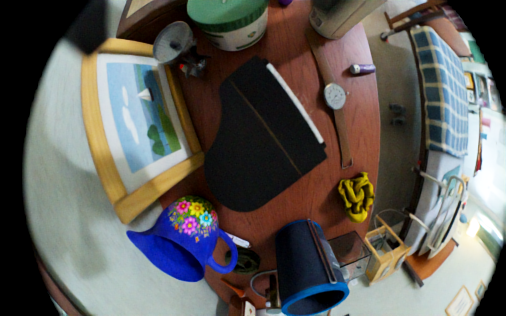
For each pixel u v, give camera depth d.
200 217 0.180
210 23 0.093
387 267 0.816
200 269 0.172
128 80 0.095
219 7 0.085
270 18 0.146
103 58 0.053
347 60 0.169
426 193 0.716
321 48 0.162
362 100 0.192
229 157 0.139
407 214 0.916
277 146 0.136
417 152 1.097
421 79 0.519
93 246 0.089
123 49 0.072
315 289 0.139
